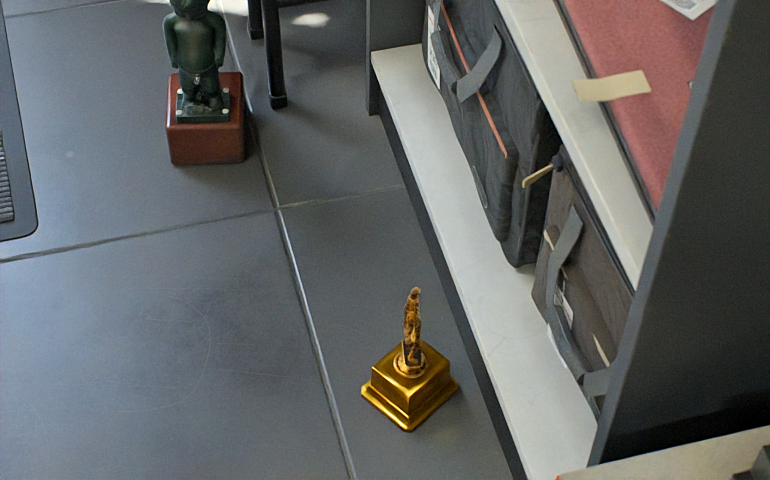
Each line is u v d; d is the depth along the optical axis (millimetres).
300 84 1805
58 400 1481
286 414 1473
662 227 836
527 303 1426
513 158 1331
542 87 1024
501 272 1453
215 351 1526
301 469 1430
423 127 1591
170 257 1612
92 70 1817
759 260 884
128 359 1517
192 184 1688
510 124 1334
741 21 693
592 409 1273
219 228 1642
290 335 1541
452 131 1588
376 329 1548
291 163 1713
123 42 1854
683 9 1018
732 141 773
